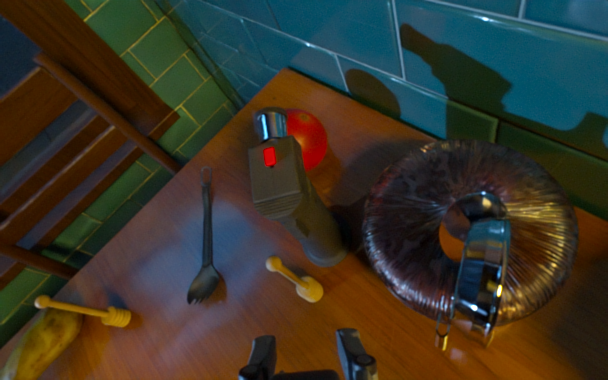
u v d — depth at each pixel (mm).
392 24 311
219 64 858
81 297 463
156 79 920
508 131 309
